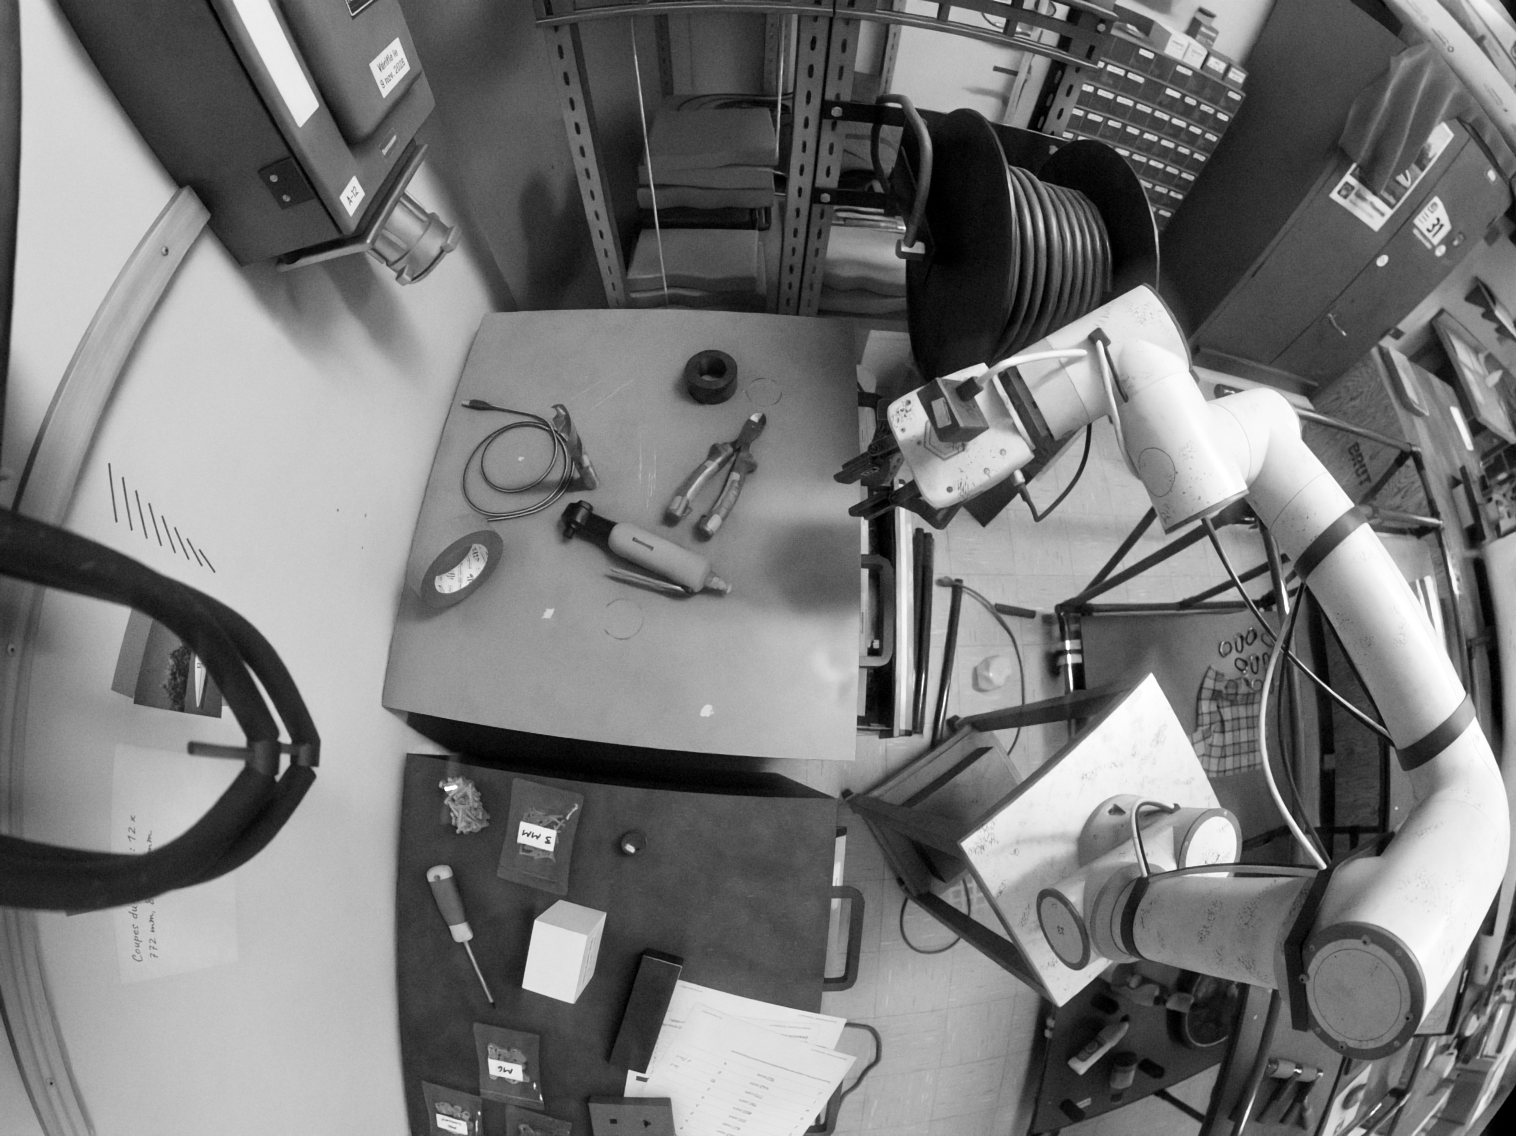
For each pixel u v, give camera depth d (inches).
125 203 8.68
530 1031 21.52
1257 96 30.27
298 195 12.31
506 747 43.32
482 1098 19.86
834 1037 21.27
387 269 24.40
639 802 25.56
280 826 8.65
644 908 23.86
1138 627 59.78
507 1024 21.61
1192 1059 38.99
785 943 23.14
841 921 56.20
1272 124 30.08
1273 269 40.07
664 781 32.41
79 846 7.89
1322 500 11.01
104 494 10.31
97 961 6.93
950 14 39.16
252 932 14.18
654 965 21.83
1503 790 3.98
